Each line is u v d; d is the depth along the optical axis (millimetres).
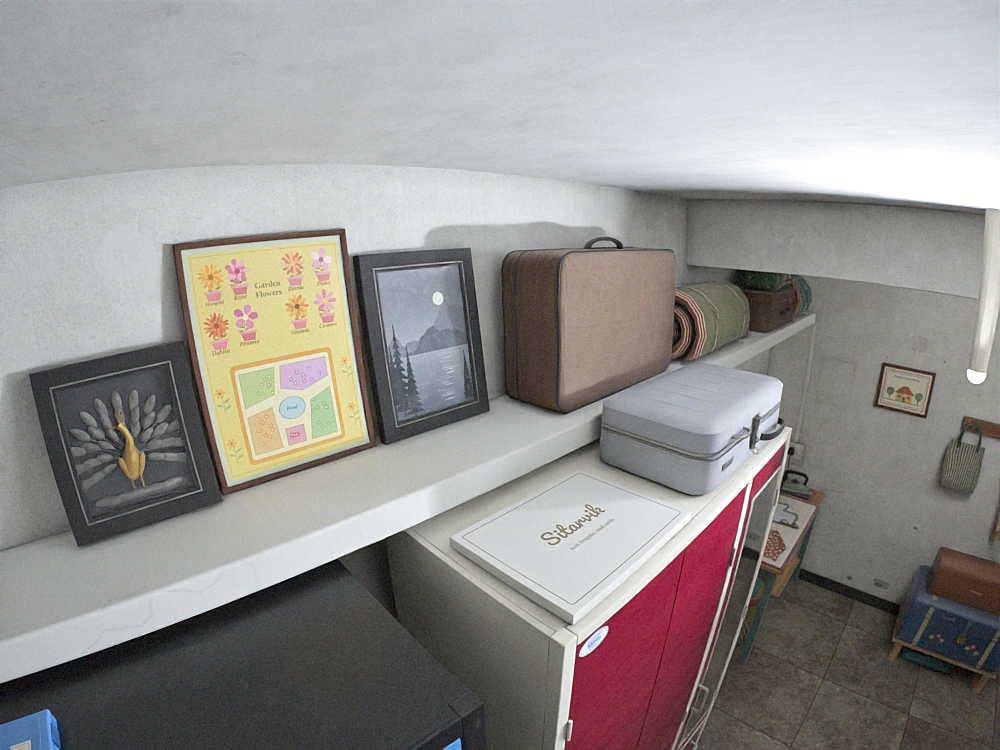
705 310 1593
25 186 551
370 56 373
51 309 628
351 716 504
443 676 571
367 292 1004
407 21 308
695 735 1697
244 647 600
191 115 456
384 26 313
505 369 1310
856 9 222
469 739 529
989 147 428
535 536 853
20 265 576
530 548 818
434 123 647
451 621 872
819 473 3026
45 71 244
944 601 2054
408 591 992
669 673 1057
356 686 550
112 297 697
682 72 414
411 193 1059
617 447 1118
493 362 1345
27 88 258
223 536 721
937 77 285
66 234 619
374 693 541
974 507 2185
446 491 918
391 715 509
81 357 679
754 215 1712
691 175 1172
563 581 729
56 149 438
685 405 1077
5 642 423
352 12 283
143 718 453
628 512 912
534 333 1203
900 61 280
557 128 697
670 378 1287
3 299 566
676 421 992
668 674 1053
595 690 758
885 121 454
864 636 2551
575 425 1161
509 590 750
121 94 341
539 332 1190
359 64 390
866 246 1414
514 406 1298
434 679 566
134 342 740
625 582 752
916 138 491
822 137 599
